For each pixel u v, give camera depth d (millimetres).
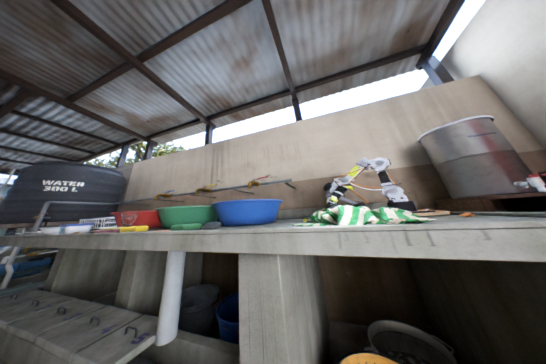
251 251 351
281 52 1170
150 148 2295
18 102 1594
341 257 957
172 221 780
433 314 678
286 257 416
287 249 325
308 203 1134
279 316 325
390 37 1202
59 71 1374
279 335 314
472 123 701
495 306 378
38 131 2242
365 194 1022
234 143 1598
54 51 1222
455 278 493
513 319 343
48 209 1263
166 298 522
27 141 2424
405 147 1028
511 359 369
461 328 519
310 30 1145
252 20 1077
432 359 598
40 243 710
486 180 640
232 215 658
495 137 659
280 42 1106
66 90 1551
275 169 1326
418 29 1160
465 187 693
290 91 1513
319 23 1108
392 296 822
